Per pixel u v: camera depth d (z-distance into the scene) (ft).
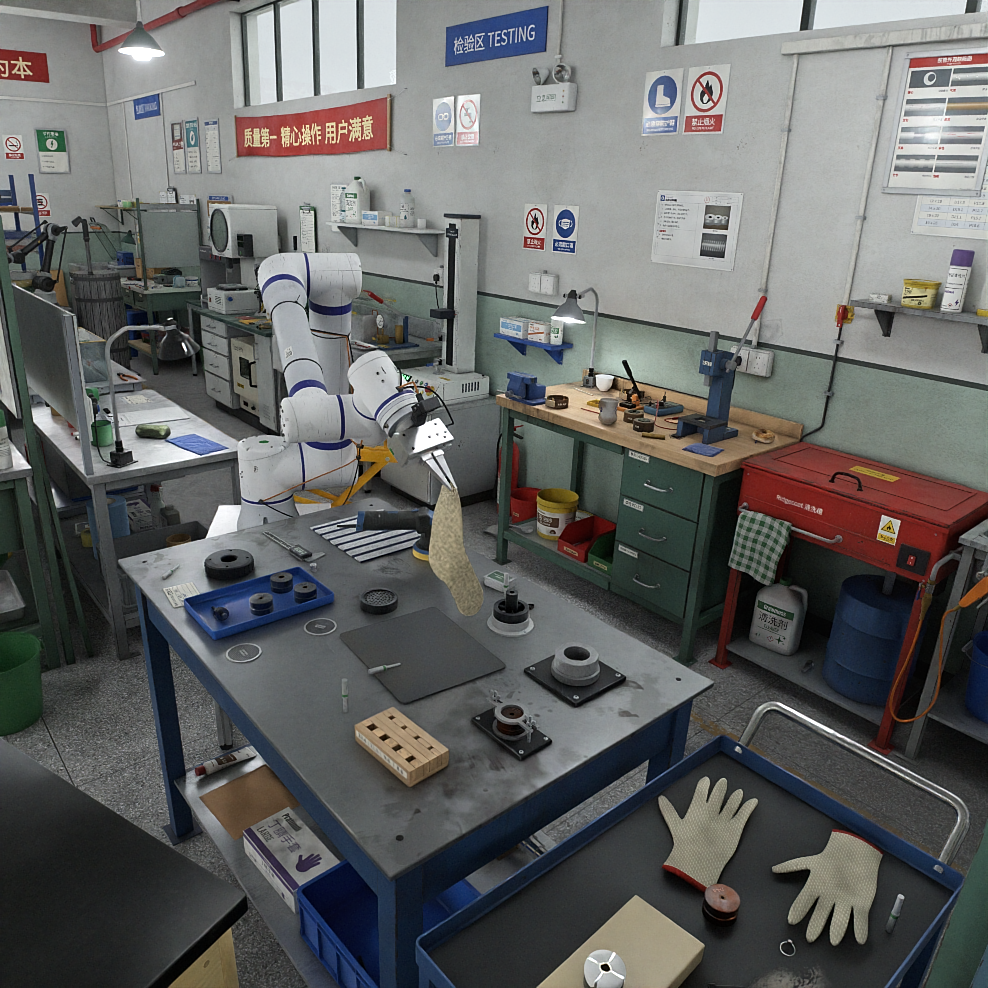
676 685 4.854
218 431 10.520
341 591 5.835
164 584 5.819
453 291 14.144
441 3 13.795
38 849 3.170
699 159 10.543
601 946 3.285
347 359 7.337
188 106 23.100
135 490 13.299
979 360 8.410
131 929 2.845
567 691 4.700
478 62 13.392
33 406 11.370
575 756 4.196
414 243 15.846
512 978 3.240
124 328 8.809
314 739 4.241
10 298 7.966
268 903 5.665
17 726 8.262
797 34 9.169
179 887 3.038
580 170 12.170
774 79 9.507
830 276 9.501
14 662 8.717
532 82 12.547
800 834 4.061
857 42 8.553
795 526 8.837
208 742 8.313
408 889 3.636
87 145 28.836
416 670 4.885
